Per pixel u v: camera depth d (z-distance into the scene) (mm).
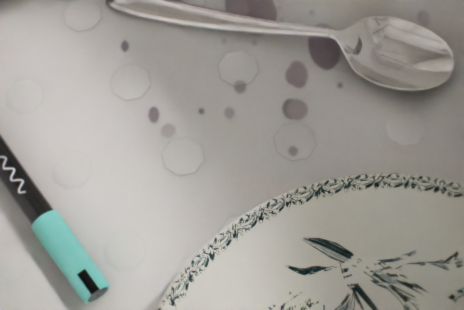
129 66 460
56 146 443
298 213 403
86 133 446
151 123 448
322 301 404
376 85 454
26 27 472
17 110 451
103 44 467
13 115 450
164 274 416
